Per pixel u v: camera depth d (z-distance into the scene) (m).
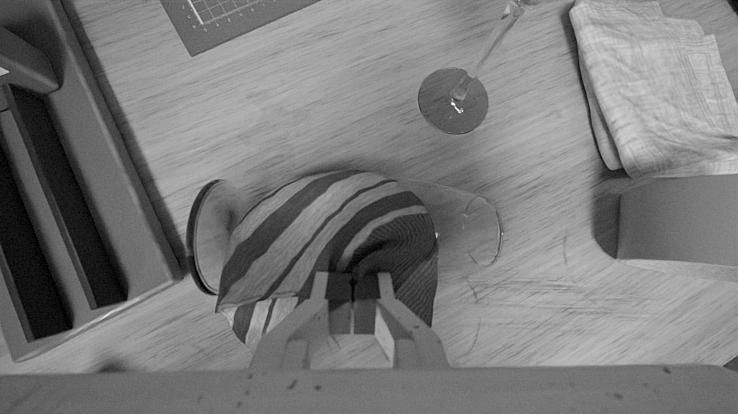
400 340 0.072
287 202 0.130
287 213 0.129
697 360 0.185
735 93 0.224
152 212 0.166
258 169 0.185
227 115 0.190
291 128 0.192
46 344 0.144
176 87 0.191
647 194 0.156
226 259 0.123
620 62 0.197
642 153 0.176
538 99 0.210
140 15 0.198
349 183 0.127
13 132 0.160
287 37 0.203
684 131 0.191
